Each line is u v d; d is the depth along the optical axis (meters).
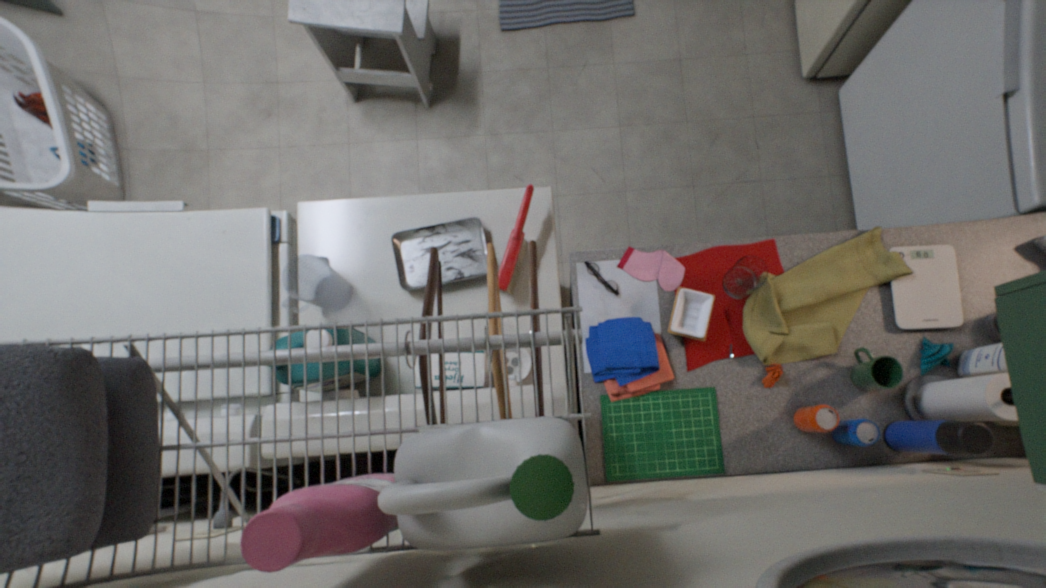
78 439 0.607
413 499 0.424
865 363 1.354
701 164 2.451
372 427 1.212
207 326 1.380
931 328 1.432
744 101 2.490
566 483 0.420
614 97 2.489
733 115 2.481
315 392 1.396
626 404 1.398
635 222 2.415
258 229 1.413
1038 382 0.855
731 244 1.458
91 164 2.269
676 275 1.442
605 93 2.491
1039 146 1.558
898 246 1.460
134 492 0.666
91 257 1.400
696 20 2.540
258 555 0.431
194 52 2.499
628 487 1.295
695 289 1.441
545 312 0.728
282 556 0.431
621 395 1.397
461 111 2.476
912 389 1.399
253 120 2.464
